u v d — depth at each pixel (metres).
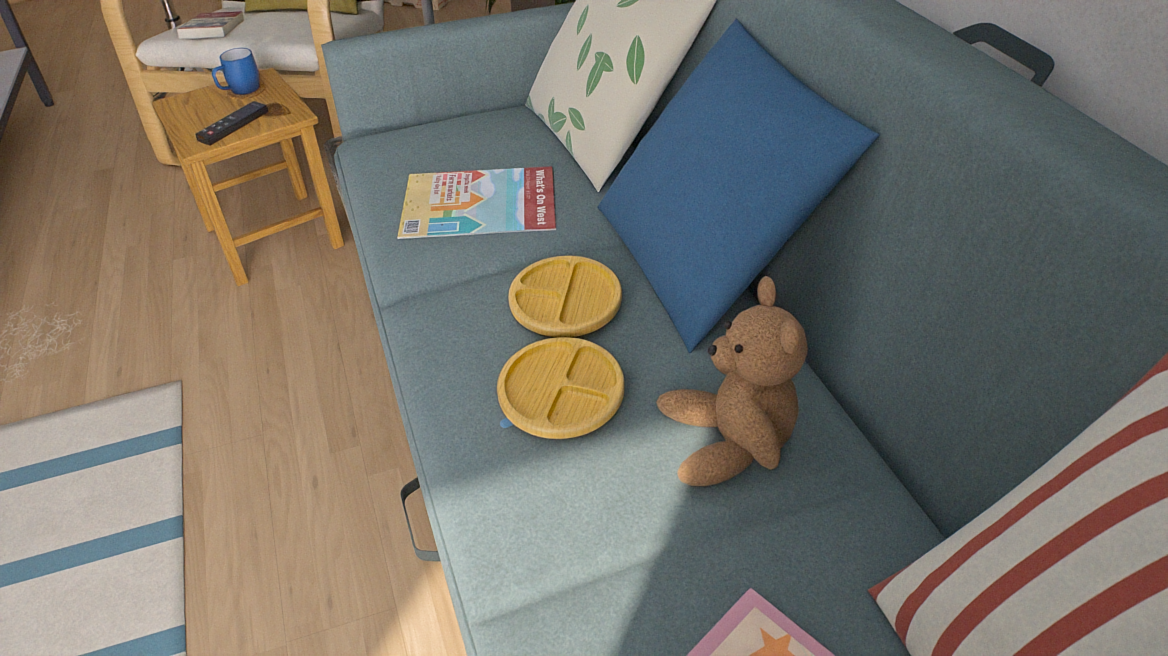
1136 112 0.938
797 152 1.084
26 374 1.791
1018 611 0.723
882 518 0.992
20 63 2.516
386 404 1.721
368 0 2.474
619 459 1.054
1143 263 0.742
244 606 1.377
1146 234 0.743
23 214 2.266
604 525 0.982
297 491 1.556
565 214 1.461
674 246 1.209
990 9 1.109
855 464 1.057
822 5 1.139
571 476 1.037
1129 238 0.754
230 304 1.964
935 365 1.020
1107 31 0.946
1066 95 1.028
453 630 1.347
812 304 1.248
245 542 1.472
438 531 1.019
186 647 1.321
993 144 0.889
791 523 0.982
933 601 0.808
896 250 1.057
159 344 1.861
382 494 1.551
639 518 0.987
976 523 0.808
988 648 0.739
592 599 0.914
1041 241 0.846
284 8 2.417
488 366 1.184
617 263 1.357
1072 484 0.727
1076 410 0.834
